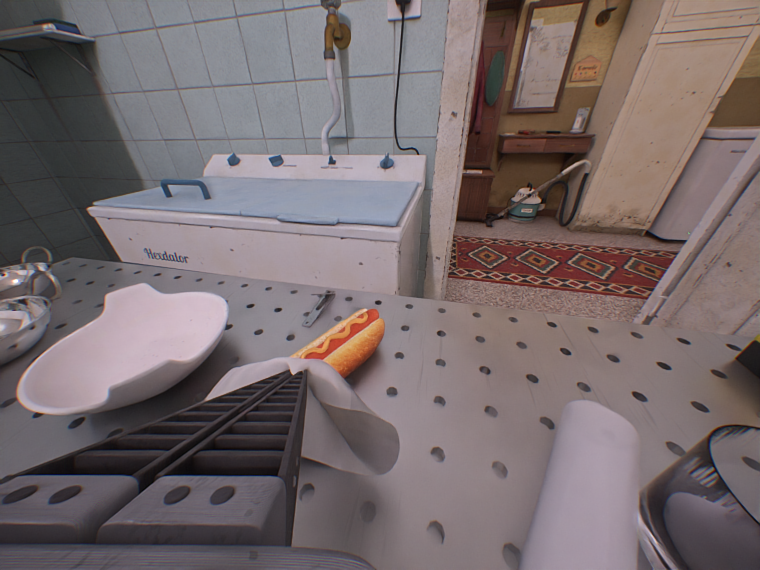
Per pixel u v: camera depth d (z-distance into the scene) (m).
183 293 0.368
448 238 0.888
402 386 0.283
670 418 0.247
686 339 0.333
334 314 0.393
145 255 0.644
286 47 0.728
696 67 1.724
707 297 0.899
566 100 2.327
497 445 0.230
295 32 0.704
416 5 0.610
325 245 0.489
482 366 0.305
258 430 0.087
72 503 0.052
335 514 0.192
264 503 0.052
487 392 0.275
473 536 0.181
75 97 0.986
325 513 0.193
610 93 2.069
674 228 2.105
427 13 0.619
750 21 1.577
